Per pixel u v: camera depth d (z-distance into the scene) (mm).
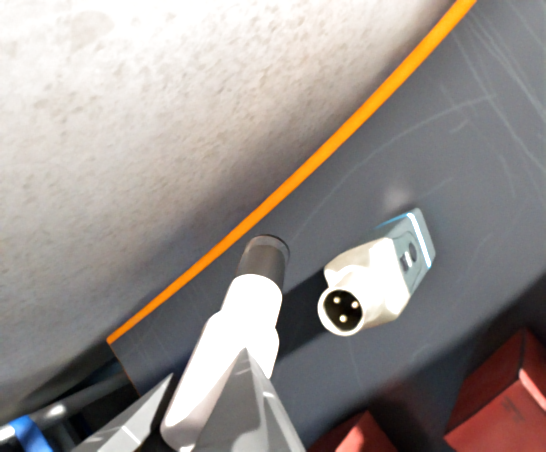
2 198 212
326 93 338
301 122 363
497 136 158
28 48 143
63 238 295
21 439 639
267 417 119
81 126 199
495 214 164
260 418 93
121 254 396
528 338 143
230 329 155
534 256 148
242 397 109
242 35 204
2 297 327
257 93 268
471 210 175
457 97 171
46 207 245
